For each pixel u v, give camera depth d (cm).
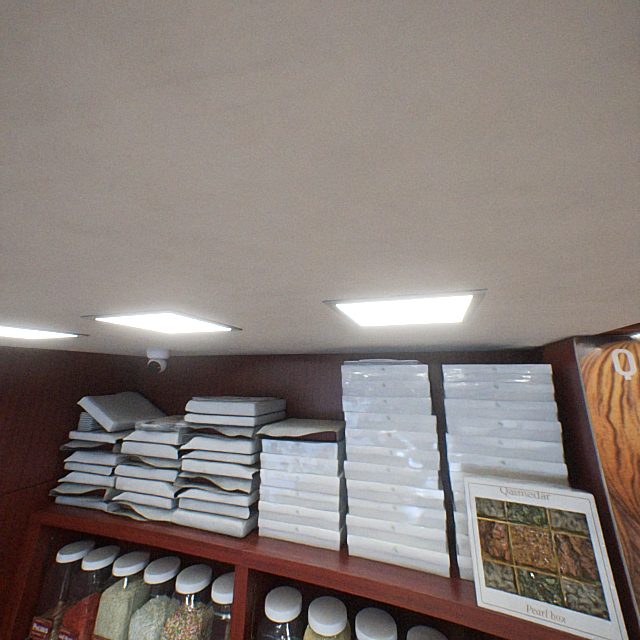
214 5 10.2
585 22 10.7
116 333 84.9
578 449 79.9
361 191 19.9
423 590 77.9
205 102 13.6
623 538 66.3
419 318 57.5
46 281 39.5
